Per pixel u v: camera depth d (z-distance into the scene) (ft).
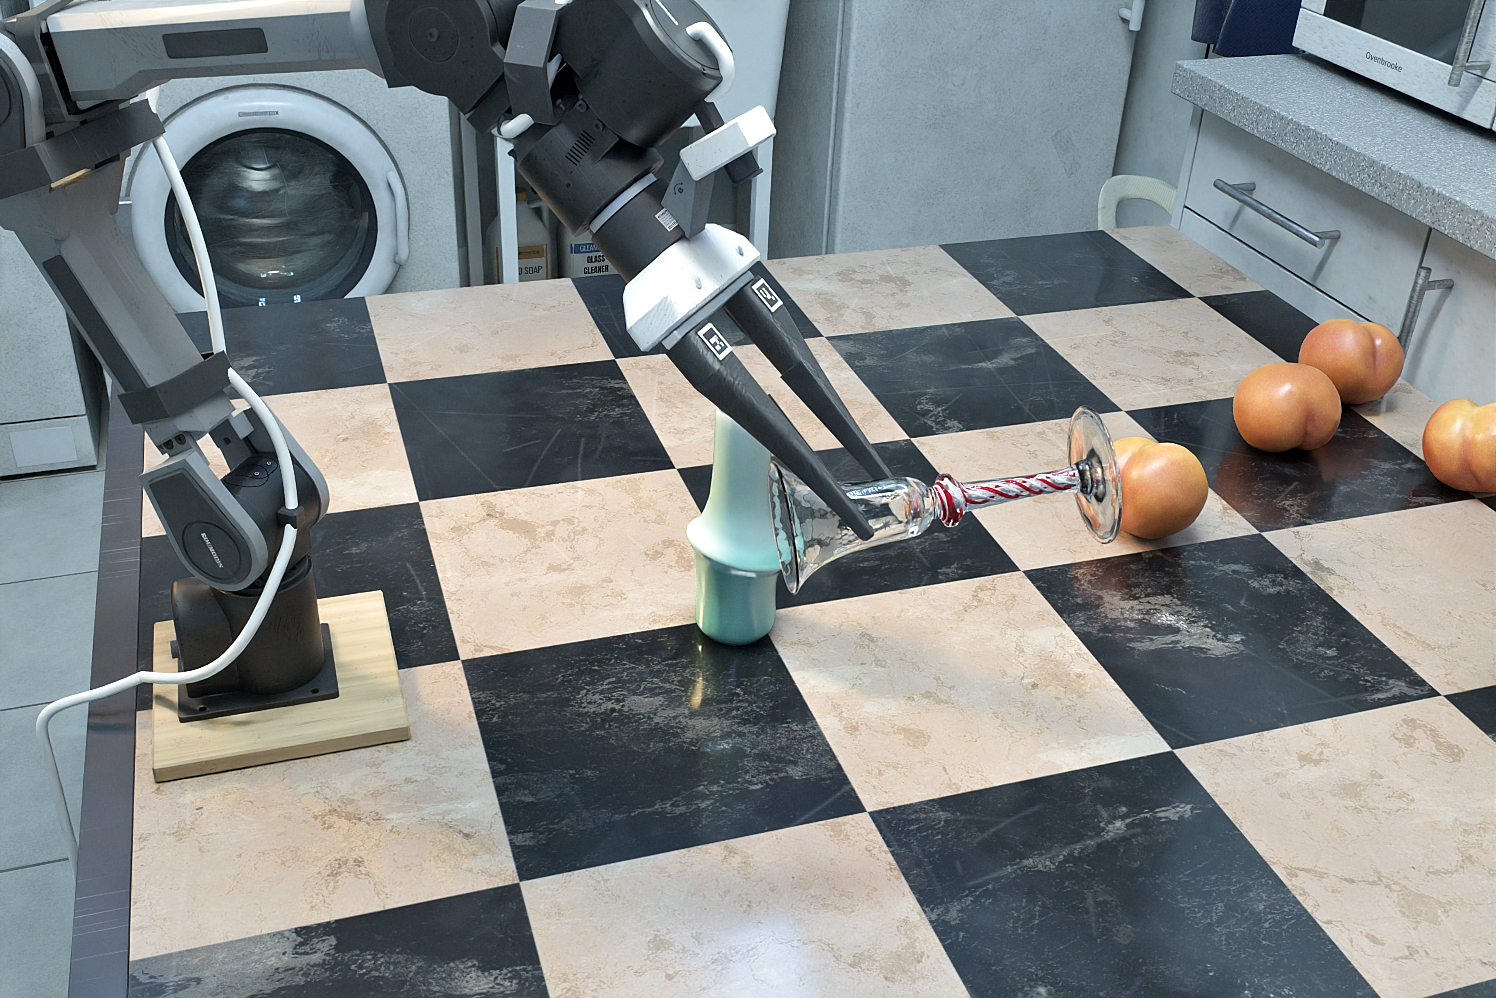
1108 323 5.161
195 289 8.279
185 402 2.921
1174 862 2.964
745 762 3.170
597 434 4.361
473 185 10.368
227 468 4.122
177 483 2.921
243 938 2.715
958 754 3.217
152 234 8.028
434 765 3.127
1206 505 4.143
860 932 2.780
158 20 2.500
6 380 8.331
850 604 3.677
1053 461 4.322
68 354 8.367
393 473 4.131
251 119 7.891
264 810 2.996
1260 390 4.306
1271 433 4.296
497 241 10.678
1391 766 3.234
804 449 2.406
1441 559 3.950
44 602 7.675
